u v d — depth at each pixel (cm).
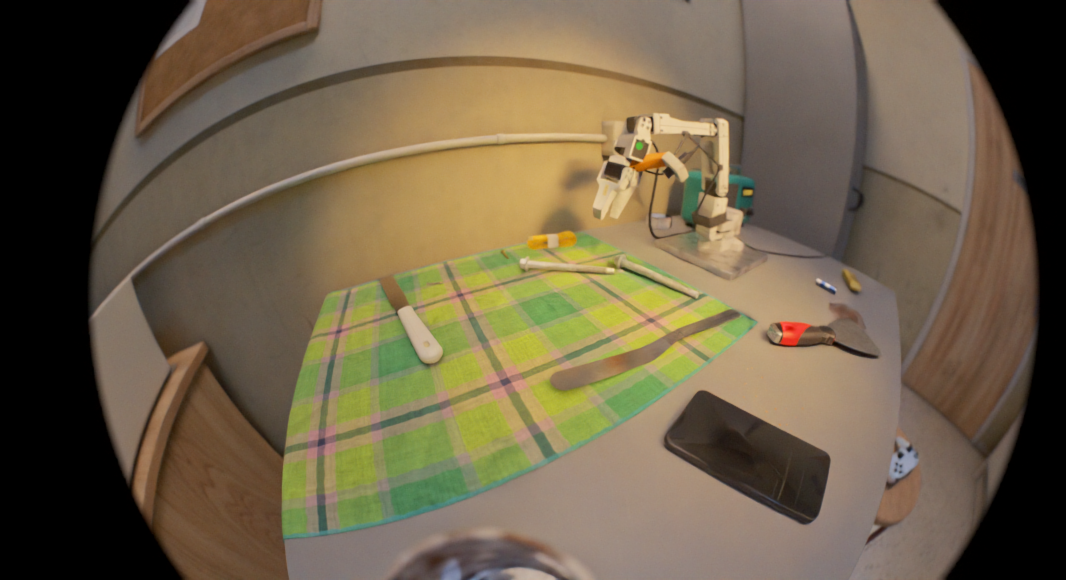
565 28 42.1
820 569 7.2
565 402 23.9
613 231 66.3
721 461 16.8
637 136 36.0
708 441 18.6
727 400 22.9
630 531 13.9
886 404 16.9
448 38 33.8
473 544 7.5
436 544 6.7
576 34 43.8
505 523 14.5
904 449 23.7
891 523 14.8
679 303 37.8
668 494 16.0
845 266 52.4
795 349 27.9
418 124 39.5
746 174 90.4
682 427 20.0
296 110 25.8
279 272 35.1
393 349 29.4
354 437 18.7
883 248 91.3
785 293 40.1
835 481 12.8
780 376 24.5
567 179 59.9
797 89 58.0
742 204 69.7
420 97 37.3
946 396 48.3
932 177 47.9
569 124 53.9
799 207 75.6
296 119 26.6
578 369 26.4
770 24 51.4
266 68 17.7
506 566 10.9
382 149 38.2
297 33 17.1
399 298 38.1
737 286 42.3
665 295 39.8
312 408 20.2
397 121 37.3
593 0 40.4
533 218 60.1
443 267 49.3
